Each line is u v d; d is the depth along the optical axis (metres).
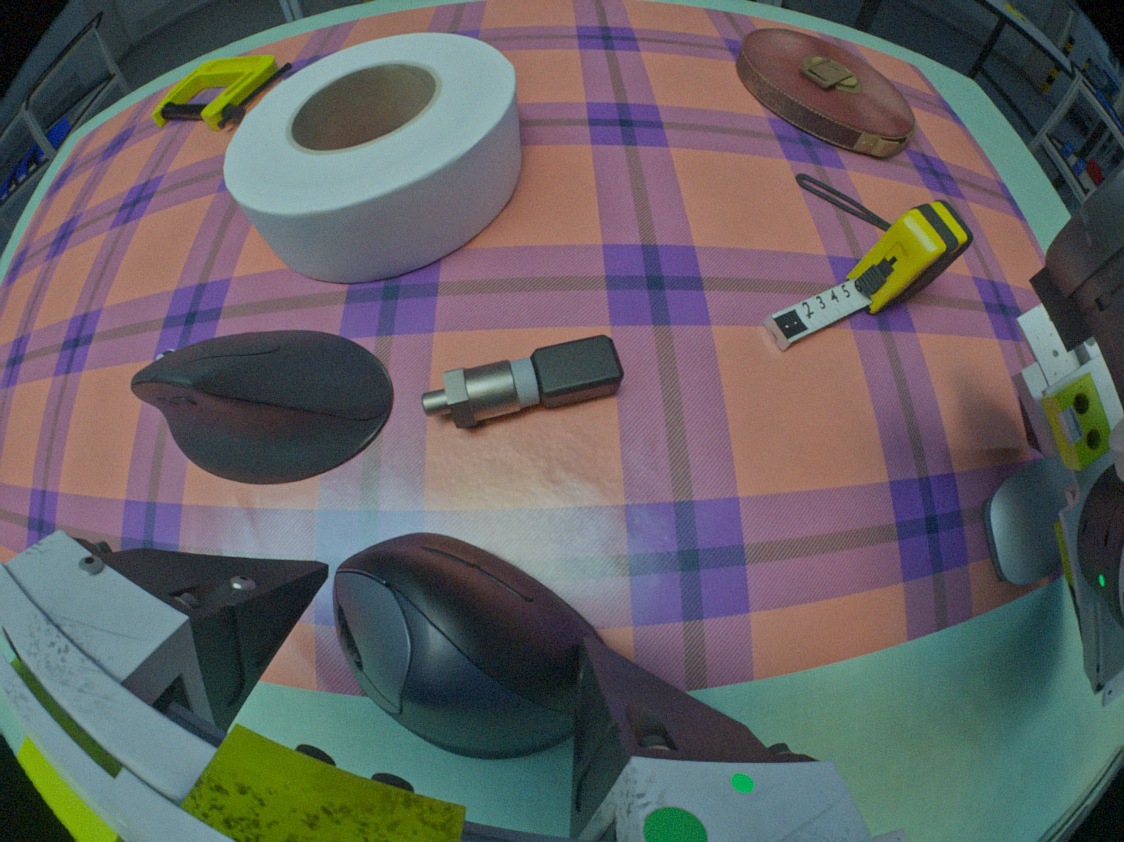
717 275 0.216
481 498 0.178
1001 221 0.256
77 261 0.221
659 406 0.193
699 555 0.173
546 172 0.236
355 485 0.178
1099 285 0.051
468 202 0.196
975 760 0.136
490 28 0.299
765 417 0.193
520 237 0.220
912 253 0.172
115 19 1.659
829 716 0.151
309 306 0.205
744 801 0.055
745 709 0.153
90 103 0.840
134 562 0.066
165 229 0.226
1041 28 1.760
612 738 0.076
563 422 0.189
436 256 0.210
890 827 0.129
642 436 0.188
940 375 0.204
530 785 0.142
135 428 0.181
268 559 0.106
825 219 0.235
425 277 0.211
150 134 0.271
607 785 0.067
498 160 0.195
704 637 0.162
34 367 0.190
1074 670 0.145
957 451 0.190
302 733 0.143
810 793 0.057
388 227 0.179
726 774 0.061
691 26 0.312
